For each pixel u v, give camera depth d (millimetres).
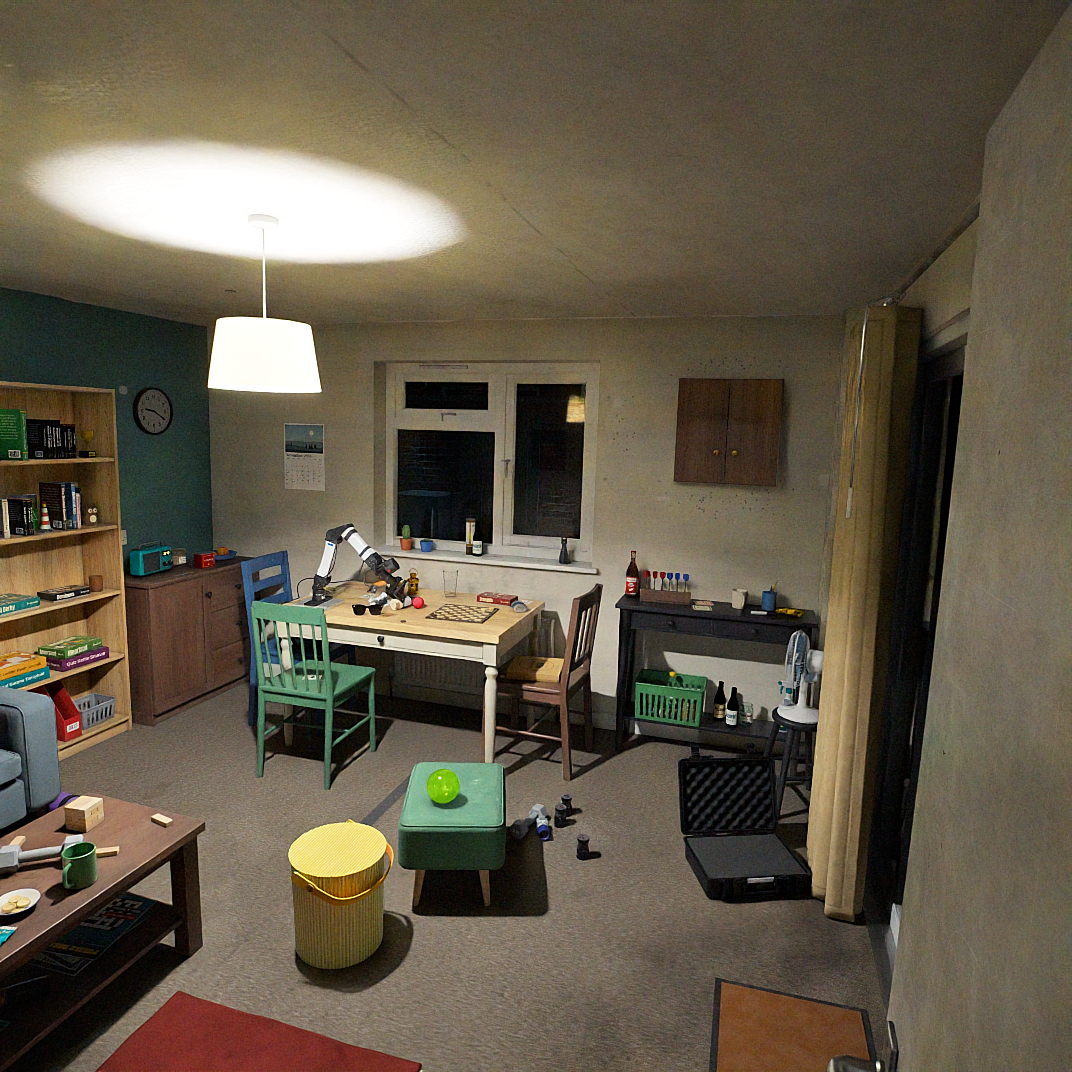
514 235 2324
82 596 3650
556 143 1567
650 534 3971
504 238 2364
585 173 1746
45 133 1561
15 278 3203
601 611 4111
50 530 3462
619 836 3056
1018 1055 406
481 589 4320
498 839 2489
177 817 2285
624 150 1594
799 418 3664
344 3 1059
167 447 4440
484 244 2448
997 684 511
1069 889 362
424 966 2271
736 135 1492
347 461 4487
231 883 2651
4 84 1328
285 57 1221
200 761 3610
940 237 2169
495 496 4379
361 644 3606
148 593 3886
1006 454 533
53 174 1826
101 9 1079
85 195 1998
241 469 4736
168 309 4024
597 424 4135
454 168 1737
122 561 3817
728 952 2371
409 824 2481
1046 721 414
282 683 3477
